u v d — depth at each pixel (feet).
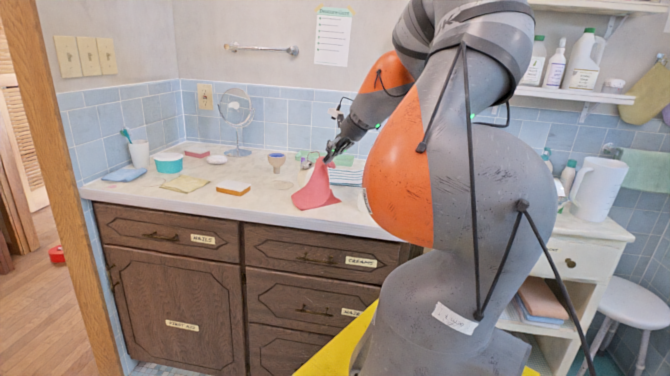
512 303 4.604
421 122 1.326
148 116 4.373
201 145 5.140
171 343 4.141
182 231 3.482
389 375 1.584
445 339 1.422
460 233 1.245
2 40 7.265
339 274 3.371
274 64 4.682
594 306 3.976
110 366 4.331
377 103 2.798
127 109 3.990
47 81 2.974
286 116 4.909
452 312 1.399
